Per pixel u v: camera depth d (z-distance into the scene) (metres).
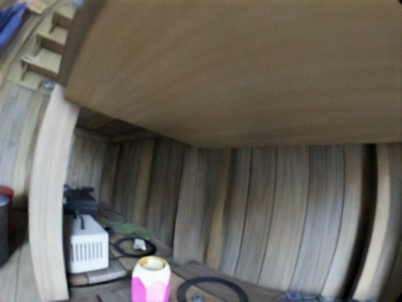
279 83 0.151
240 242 0.532
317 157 0.431
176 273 0.430
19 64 0.660
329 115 0.187
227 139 0.419
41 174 0.207
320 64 0.104
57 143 0.236
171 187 0.838
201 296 0.312
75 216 0.416
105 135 1.229
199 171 0.586
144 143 1.113
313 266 0.339
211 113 0.264
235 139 0.408
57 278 0.187
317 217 0.386
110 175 1.243
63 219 0.376
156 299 0.254
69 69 0.175
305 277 0.341
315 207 0.399
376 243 0.206
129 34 0.107
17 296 0.170
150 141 0.994
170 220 0.790
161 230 0.817
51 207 0.216
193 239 0.548
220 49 0.120
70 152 1.089
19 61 0.654
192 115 0.284
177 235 0.559
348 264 0.264
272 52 0.111
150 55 0.136
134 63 0.148
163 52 0.131
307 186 0.435
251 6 0.073
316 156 0.434
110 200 1.277
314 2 0.054
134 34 0.108
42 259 0.175
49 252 0.192
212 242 0.559
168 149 0.921
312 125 0.237
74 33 0.111
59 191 0.233
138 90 0.208
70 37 0.115
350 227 0.303
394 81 0.071
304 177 0.449
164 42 0.118
